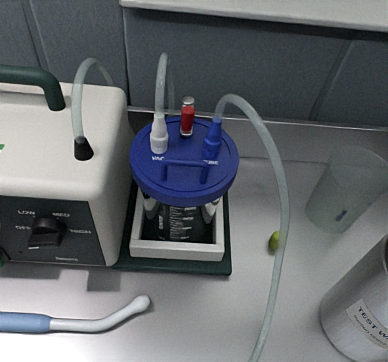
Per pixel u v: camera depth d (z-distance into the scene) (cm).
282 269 48.1
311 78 52.6
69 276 44.9
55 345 39.6
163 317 42.6
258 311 44.1
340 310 38.8
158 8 42.7
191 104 41.7
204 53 49.6
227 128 55.8
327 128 55.3
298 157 61.0
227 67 51.3
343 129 55.4
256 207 54.5
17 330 39.0
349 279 37.8
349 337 38.4
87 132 36.2
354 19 43.9
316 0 46.5
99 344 40.0
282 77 52.5
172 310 43.2
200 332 41.9
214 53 49.5
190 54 49.7
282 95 55.2
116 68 51.9
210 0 43.7
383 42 47.6
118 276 45.4
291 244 50.8
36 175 32.1
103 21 46.1
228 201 54.8
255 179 58.2
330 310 41.2
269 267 48.1
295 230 52.4
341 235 52.6
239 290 45.6
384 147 58.5
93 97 39.9
